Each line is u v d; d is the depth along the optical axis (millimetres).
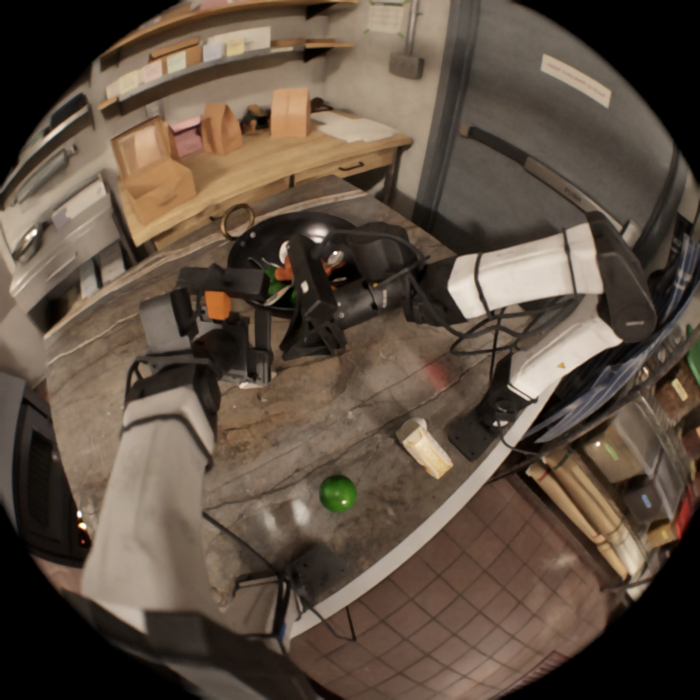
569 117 716
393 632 917
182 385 222
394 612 979
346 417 562
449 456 530
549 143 873
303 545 436
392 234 354
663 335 463
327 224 725
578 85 566
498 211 1290
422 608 988
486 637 858
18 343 1084
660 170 492
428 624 936
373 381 604
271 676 71
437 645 862
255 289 354
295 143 1124
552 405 1455
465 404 586
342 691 691
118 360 586
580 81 541
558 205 1018
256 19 816
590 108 605
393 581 1066
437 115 1088
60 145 658
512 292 323
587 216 254
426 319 398
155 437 168
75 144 735
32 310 870
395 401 584
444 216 1575
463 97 1019
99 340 609
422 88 1048
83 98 503
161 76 663
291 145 1111
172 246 790
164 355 273
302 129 1137
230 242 798
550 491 1056
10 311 935
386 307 430
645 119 387
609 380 532
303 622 359
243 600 208
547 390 613
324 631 913
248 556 416
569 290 278
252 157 1045
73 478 424
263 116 1228
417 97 1103
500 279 319
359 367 618
